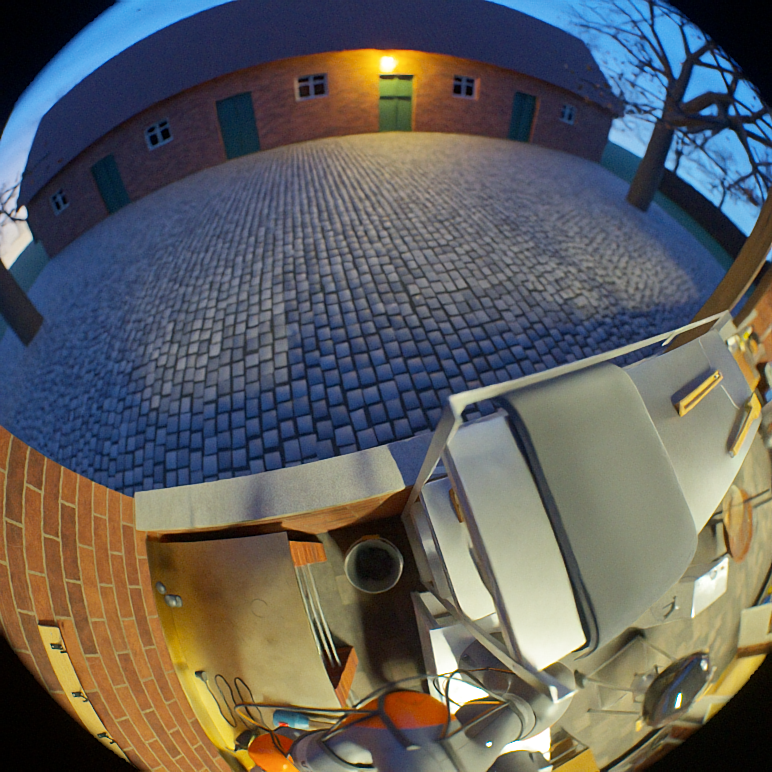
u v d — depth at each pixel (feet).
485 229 11.925
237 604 2.414
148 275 10.692
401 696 0.775
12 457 0.801
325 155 19.119
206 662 1.845
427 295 9.245
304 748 0.536
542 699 0.908
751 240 1.339
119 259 12.264
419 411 6.997
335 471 2.998
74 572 1.076
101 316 9.246
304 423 6.783
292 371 7.620
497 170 17.781
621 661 3.025
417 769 0.328
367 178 15.317
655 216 18.980
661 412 1.527
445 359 7.910
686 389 1.633
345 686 2.609
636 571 0.933
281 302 9.111
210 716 1.262
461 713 0.812
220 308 9.047
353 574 4.386
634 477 1.263
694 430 1.428
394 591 4.792
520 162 20.330
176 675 1.460
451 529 2.362
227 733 1.125
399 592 4.781
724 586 1.704
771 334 5.243
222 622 2.241
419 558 4.855
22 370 7.511
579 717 2.234
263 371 7.576
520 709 0.744
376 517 5.143
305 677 1.970
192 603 2.304
